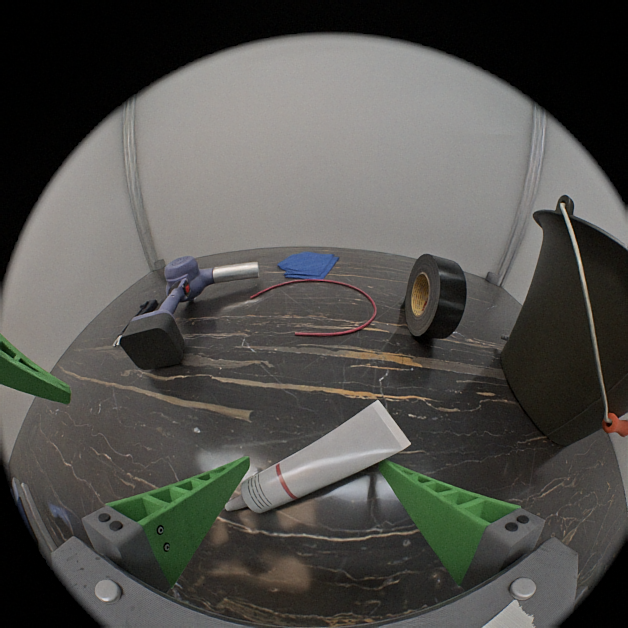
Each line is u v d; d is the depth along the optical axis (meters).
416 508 0.077
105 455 0.119
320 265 0.426
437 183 0.368
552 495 0.104
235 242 0.569
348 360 0.231
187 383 0.198
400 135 0.267
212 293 0.351
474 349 0.262
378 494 0.136
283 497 0.110
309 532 0.115
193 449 0.149
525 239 0.372
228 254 0.568
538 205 0.248
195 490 0.061
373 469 0.150
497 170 0.255
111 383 0.186
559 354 0.119
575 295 0.083
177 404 0.178
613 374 0.053
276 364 0.223
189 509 0.053
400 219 0.490
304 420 0.179
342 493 0.137
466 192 0.361
